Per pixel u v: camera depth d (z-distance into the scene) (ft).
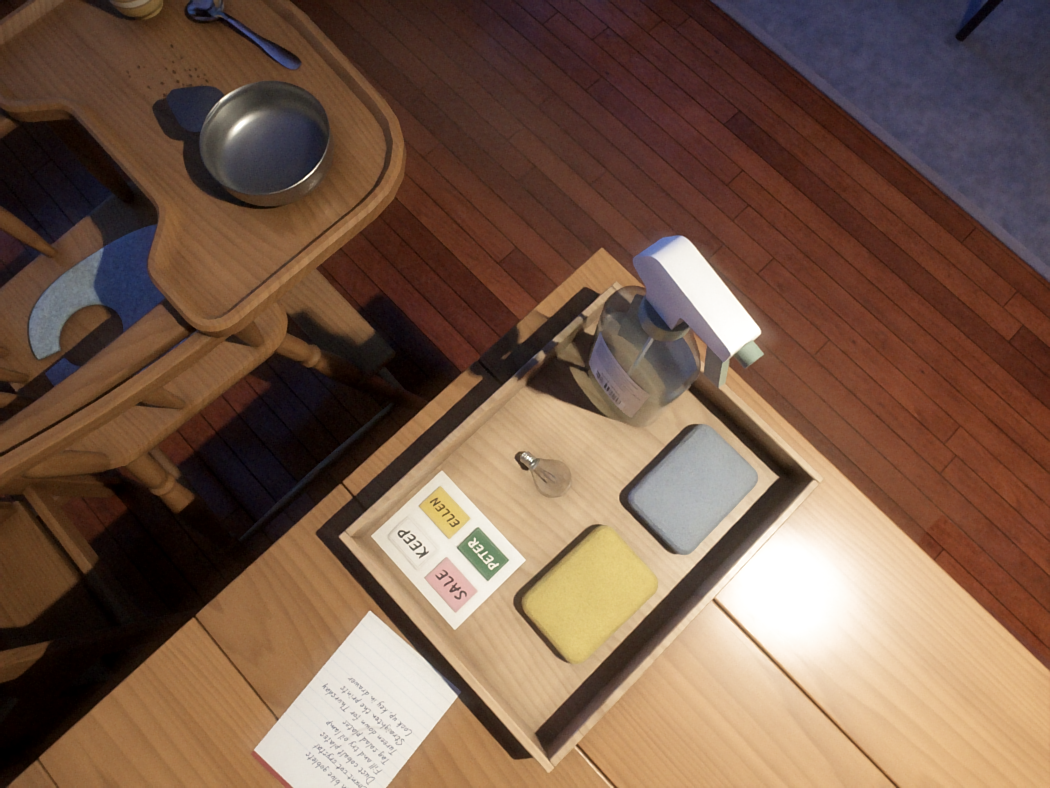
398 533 1.894
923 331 4.656
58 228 4.799
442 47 5.173
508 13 5.251
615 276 2.108
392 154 2.110
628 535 1.905
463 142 4.979
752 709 1.815
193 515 3.233
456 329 4.638
